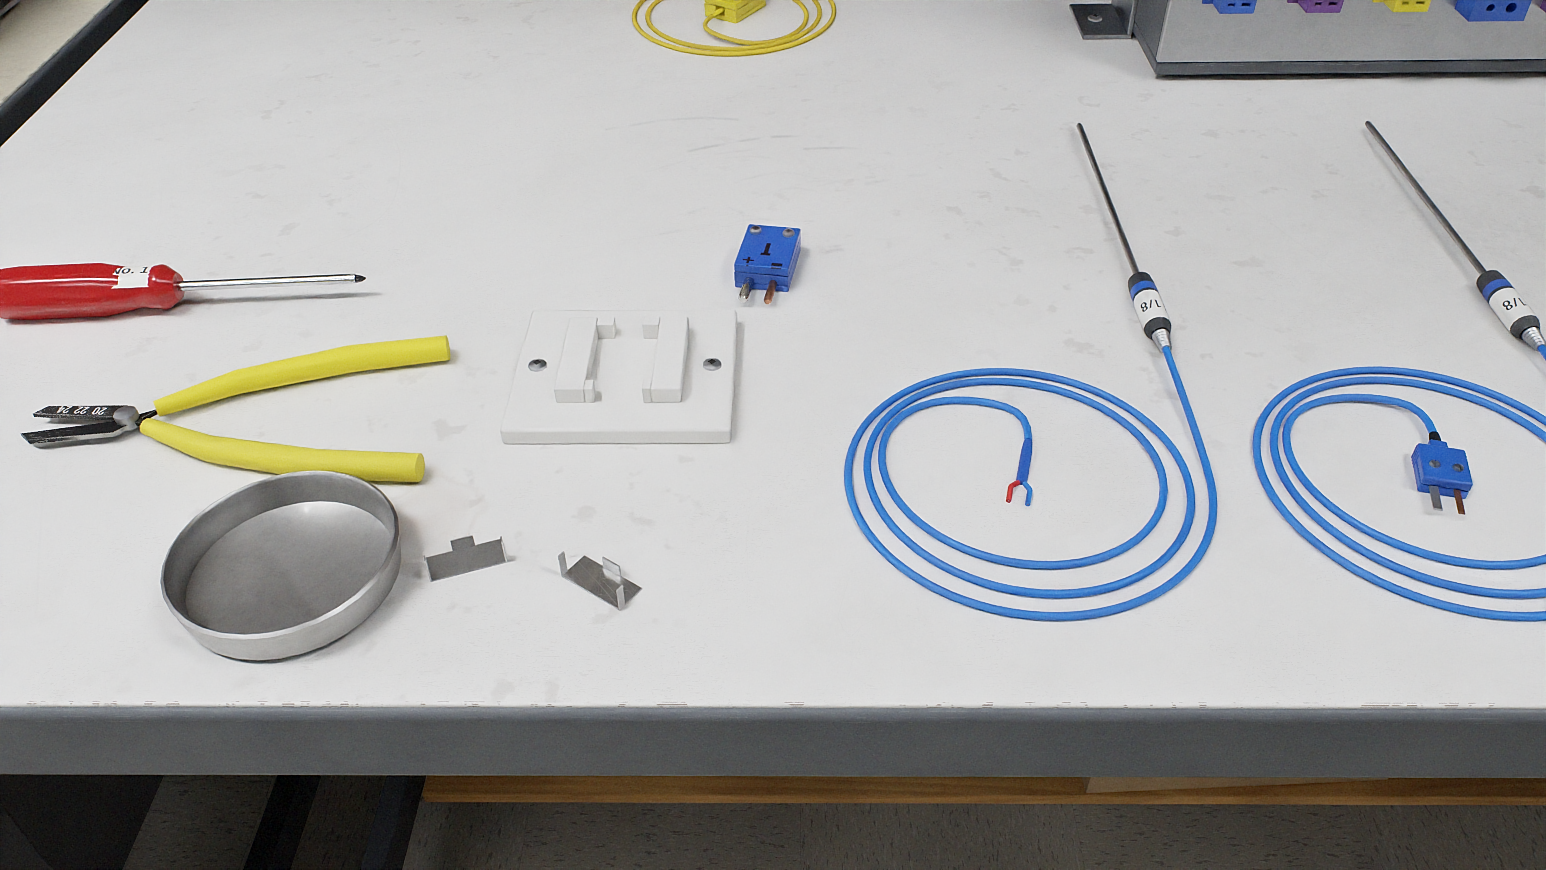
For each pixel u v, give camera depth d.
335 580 0.417
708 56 0.739
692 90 0.704
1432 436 0.461
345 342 0.525
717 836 1.329
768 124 0.671
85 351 0.523
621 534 0.436
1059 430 0.474
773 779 1.201
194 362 0.516
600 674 0.389
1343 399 0.483
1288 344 0.514
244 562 0.424
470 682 0.387
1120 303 0.538
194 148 0.660
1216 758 0.390
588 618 0.406
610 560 0.418
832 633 0.400
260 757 0.396
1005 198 0.607
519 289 0.553
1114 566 0.420
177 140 0.667
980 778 1.198
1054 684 0.383
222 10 0.803
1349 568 0.416
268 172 0.639
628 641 0.399
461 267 0.568
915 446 0.469
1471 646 0.392
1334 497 0.444
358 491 0.437
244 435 0.480
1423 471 0.443
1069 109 0.679
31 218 0.607
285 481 0.438
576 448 0.471
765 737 0.385
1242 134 0.654
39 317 0.537
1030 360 0.508
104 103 0.703
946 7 0.790
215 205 0.614
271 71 0.732
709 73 0.721
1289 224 0.585
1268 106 0.678
